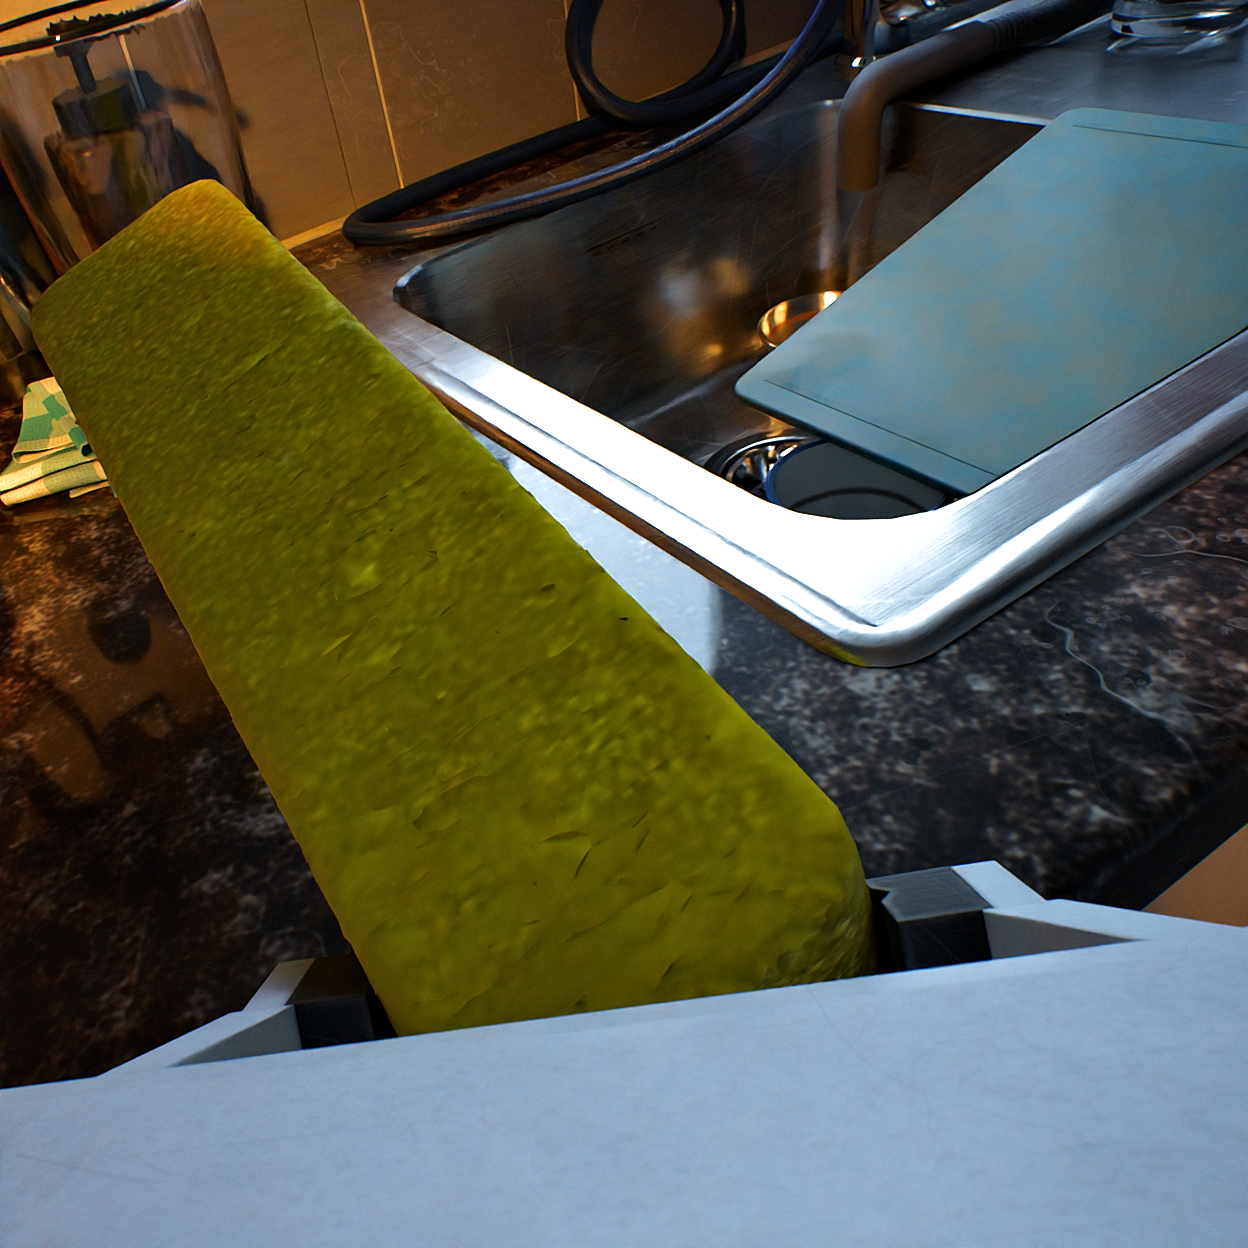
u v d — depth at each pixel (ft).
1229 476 1.157
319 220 2.393
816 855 0.346
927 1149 0.186
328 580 0.492
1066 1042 0.210
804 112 2.406
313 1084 0.255
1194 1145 0.174
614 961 0.351
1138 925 0.314
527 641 0.431
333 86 2.276
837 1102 0.206
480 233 2.183
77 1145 0.248
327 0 2.193
